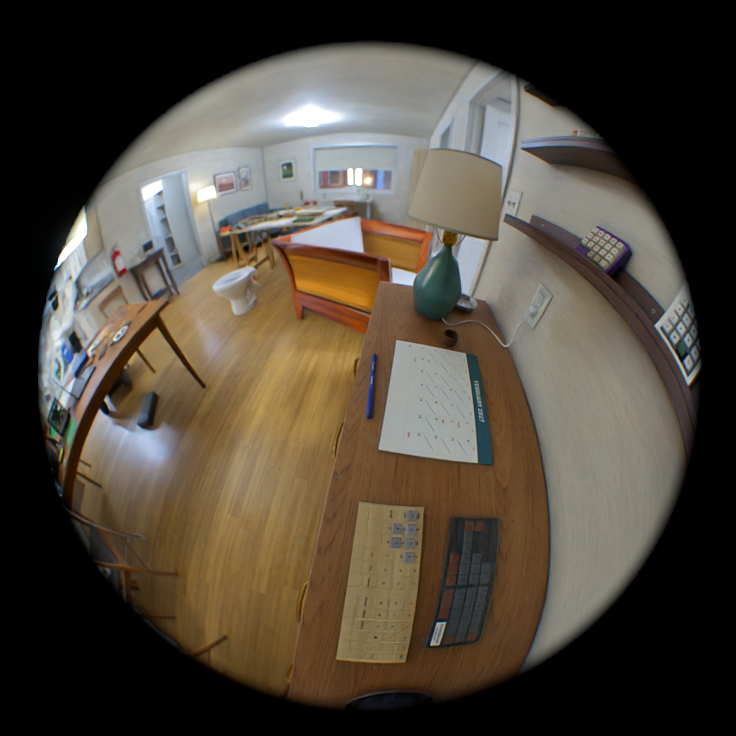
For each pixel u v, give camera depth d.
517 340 0.539
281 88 0.571
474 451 0.367
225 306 2.072
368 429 0.397
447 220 0.358
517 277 0.535
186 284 2.606
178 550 0.622
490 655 0.095
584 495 0.209
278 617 0.531
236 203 3.122
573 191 0.207
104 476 0.675
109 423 0.979
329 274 1.371
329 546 0.262
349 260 1.134
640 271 0.110
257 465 1.054
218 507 0.861
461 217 0.343
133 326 0.690
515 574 0.211
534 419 0.419
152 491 0.794
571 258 0.217
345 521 0.290
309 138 2.788
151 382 1.334
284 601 0.602
